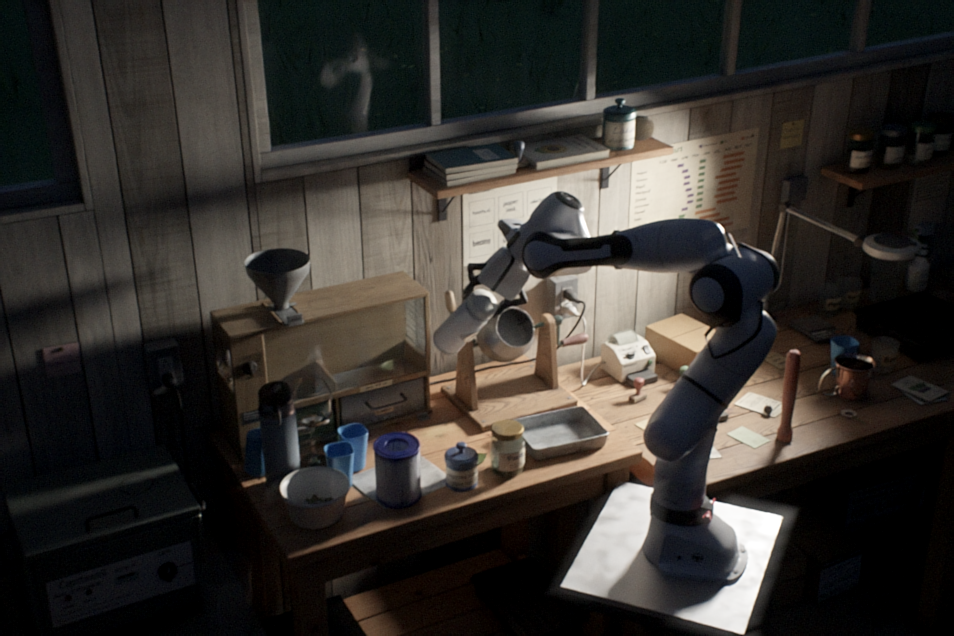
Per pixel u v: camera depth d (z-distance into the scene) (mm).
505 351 3120
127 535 2705
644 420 3275
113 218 2818
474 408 3152
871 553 4058
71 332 2878
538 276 2635
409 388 3134
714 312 2391
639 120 3264
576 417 3135
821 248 3874
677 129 3443
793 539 3871
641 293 3616
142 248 2875
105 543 2686
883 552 4062
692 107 3437
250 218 2966
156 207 2852
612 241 2520
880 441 3301
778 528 2843
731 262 2412
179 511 2744
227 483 3151
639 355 3461
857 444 3203
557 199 2680
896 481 4143
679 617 2572
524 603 3457
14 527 2713
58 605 2694
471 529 2911
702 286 2386
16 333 2822
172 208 2870
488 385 3273
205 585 2845
